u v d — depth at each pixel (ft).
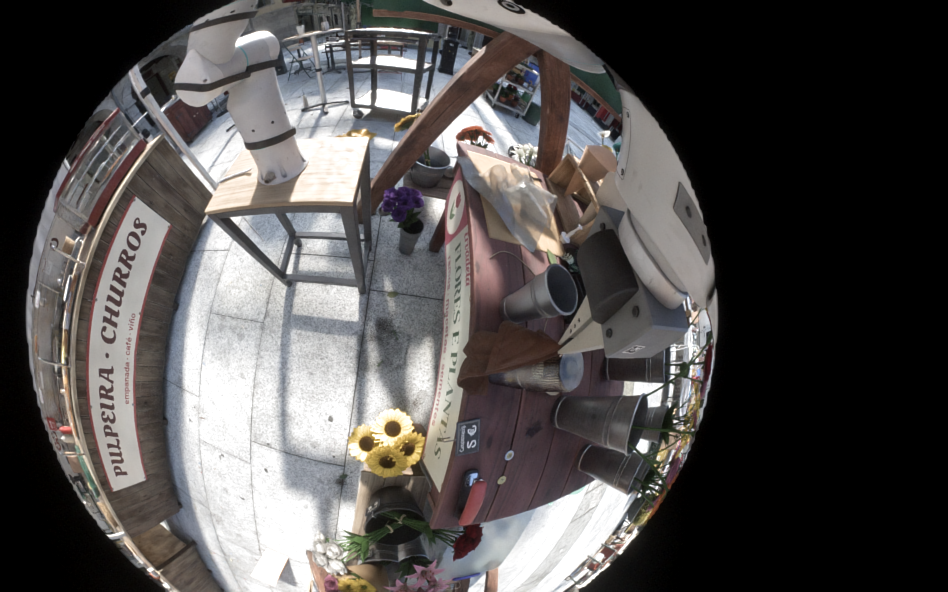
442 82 6.355
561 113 0.875
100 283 1.519
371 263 3.993
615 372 1.061
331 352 3.676
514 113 5.852
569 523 2.306
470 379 1.288
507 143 5.019
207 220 4.379
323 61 7.306
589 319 0.408
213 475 3.081
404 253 3.973
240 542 2.600
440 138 4.885
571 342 0.511
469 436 1.198
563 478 1.047
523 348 0.740
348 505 3.051
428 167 2.912
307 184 1.519
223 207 1.513
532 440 1.172
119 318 2.081
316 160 1.587
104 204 1.216
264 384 3.560
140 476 1.737
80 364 1.000
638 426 0.433
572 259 1.352
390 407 3.476
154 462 2.396
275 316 3.814
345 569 1.026
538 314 0.992
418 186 3.542
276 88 0.769
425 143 2.058
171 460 3.060
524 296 1.060
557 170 1.451
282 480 3.155
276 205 1.520
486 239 1.498
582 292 1.149
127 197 1.647
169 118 3.522
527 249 1.486
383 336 3.722
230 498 2.966
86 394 1.019
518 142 5.103
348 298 3.863
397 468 2.041
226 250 4.158
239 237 2.090
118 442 1.514
